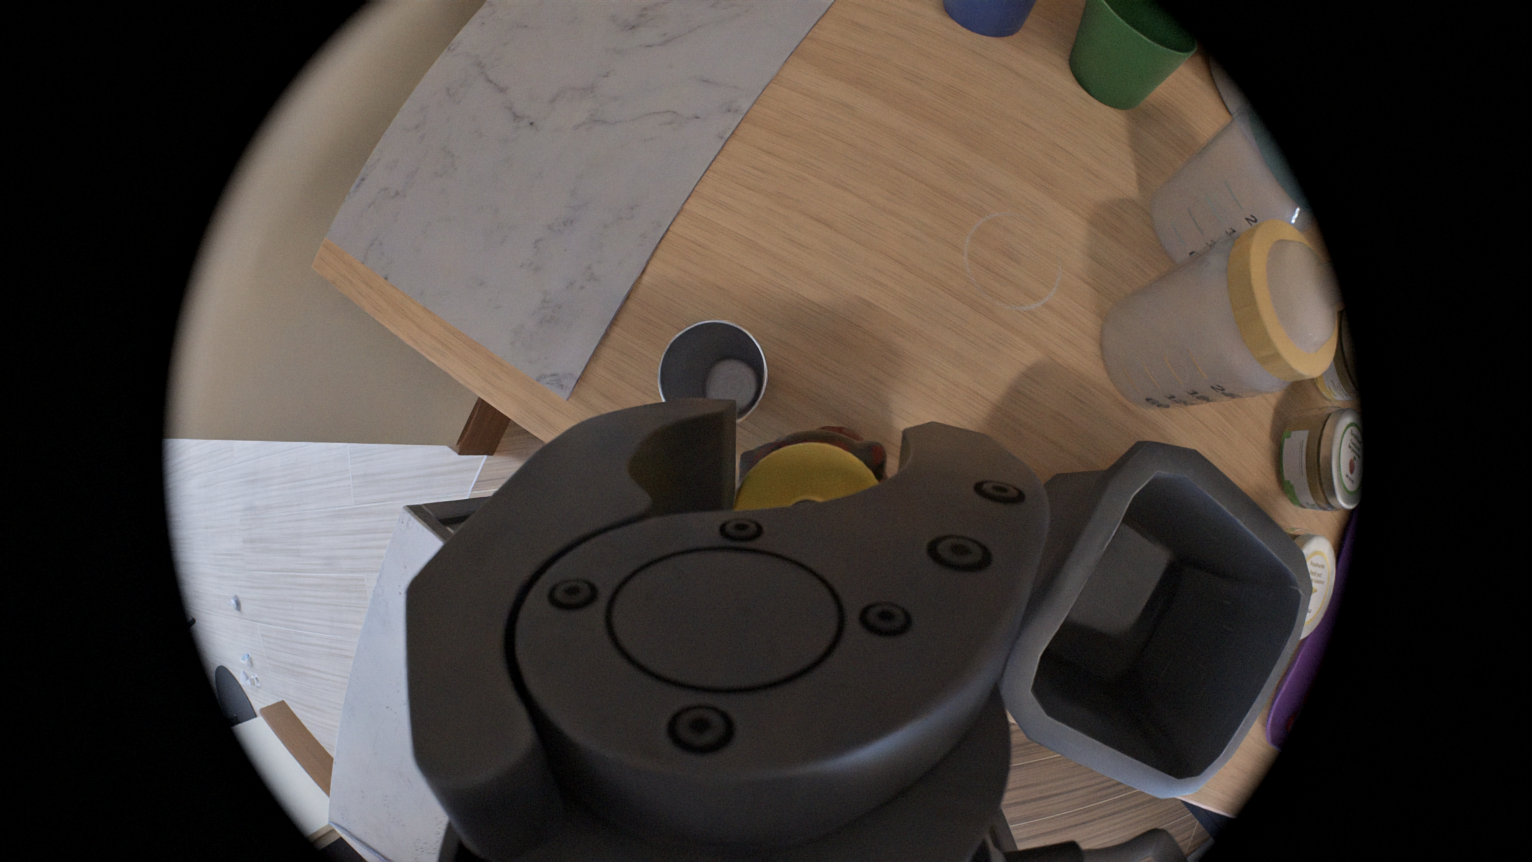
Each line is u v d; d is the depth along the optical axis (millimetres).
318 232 461
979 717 61
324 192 437
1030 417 274
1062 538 202
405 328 321
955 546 71
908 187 282
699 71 295
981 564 68
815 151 289
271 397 502
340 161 433
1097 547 166
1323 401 244
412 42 410
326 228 469
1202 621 221
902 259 283
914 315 282
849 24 286
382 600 303
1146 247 265
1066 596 168
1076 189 270
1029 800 925
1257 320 136
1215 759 156
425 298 316
